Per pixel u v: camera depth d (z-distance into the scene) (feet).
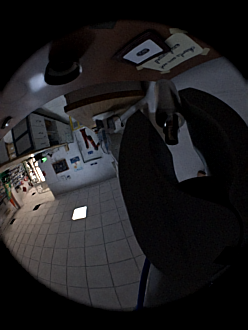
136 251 4.746
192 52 0.203
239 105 0.241
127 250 4.936
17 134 2.770
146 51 0.293
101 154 14.258
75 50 0.182
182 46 0.178
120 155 0.194
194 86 0.576
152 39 0.167
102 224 7.690
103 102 1.372
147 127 0.172
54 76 0.289
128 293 1.685
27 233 5.136
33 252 3.089
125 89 1.308
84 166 14.048
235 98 0.245
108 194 12.244
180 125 0.252
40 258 2.888
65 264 3.343
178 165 1.385
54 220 8.258
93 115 2.089
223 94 0.337
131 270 3.363
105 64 0.422
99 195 12.431
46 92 0.442
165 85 0.236
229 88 0.244
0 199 5.723
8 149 3.916
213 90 0.409
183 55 0.276
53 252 4.138
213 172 0.171
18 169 15.422
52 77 0.280
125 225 7.244
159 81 0.258
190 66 0.403
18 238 3.585
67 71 0.318
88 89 1.141
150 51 0.289
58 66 0.240
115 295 1.533
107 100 1.326
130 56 0.347
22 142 3.094
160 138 0.233
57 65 0.226
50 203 11.905
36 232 5.826
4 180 7.080
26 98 0.316
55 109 5.169
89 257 4.405
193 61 0.311
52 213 9.522
